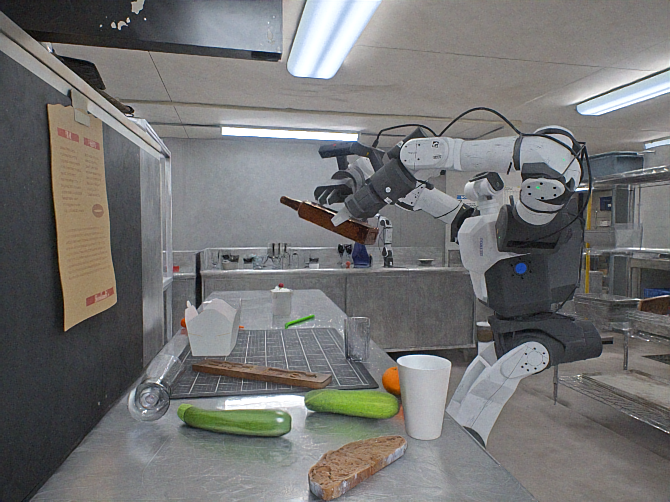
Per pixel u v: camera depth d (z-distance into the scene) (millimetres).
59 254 796
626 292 3355
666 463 2445
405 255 4899
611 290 5765
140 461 634
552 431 2826
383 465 617
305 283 3959
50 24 719
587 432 2815
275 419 695
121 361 1154
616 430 2848
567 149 885
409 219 4920
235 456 647
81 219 885
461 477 593
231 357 1153
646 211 5566
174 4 756
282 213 4625
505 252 1248
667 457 2510
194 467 617
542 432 2810
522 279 1270
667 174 2756
